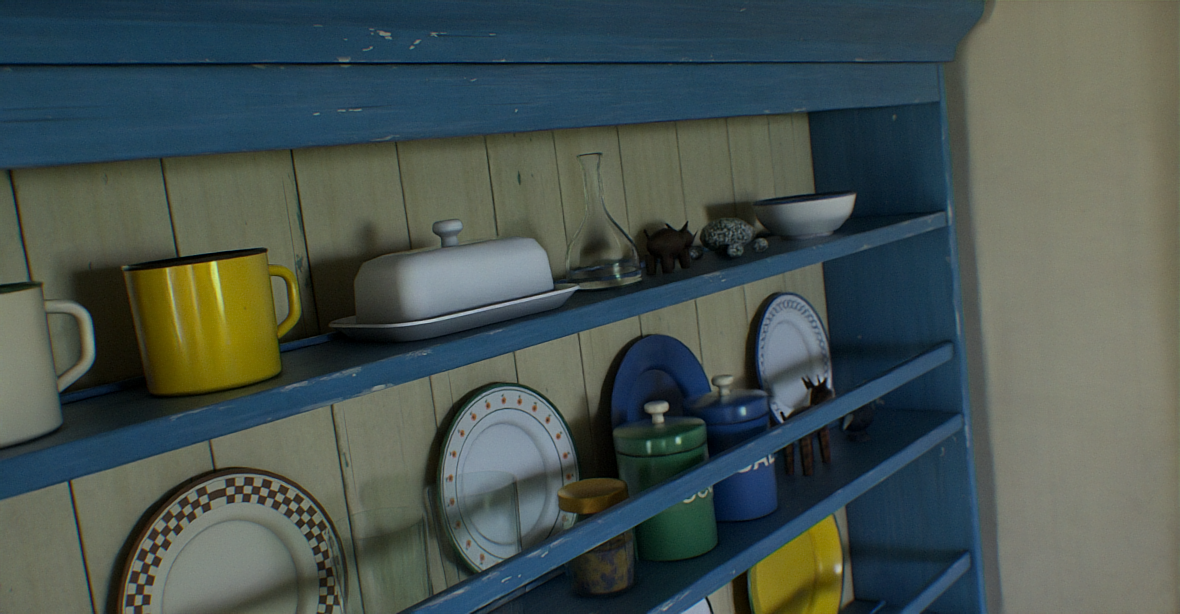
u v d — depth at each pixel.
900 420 1.472
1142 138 1.372
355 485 0.932
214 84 0.626
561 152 1.137
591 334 1.171
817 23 1.113
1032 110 1.448
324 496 0.908
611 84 0.900
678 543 1.048
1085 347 1.460
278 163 0.877
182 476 0.812
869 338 1.538
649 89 0.940
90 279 0.761
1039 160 1.454
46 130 0.554
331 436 0.914
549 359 1.120
